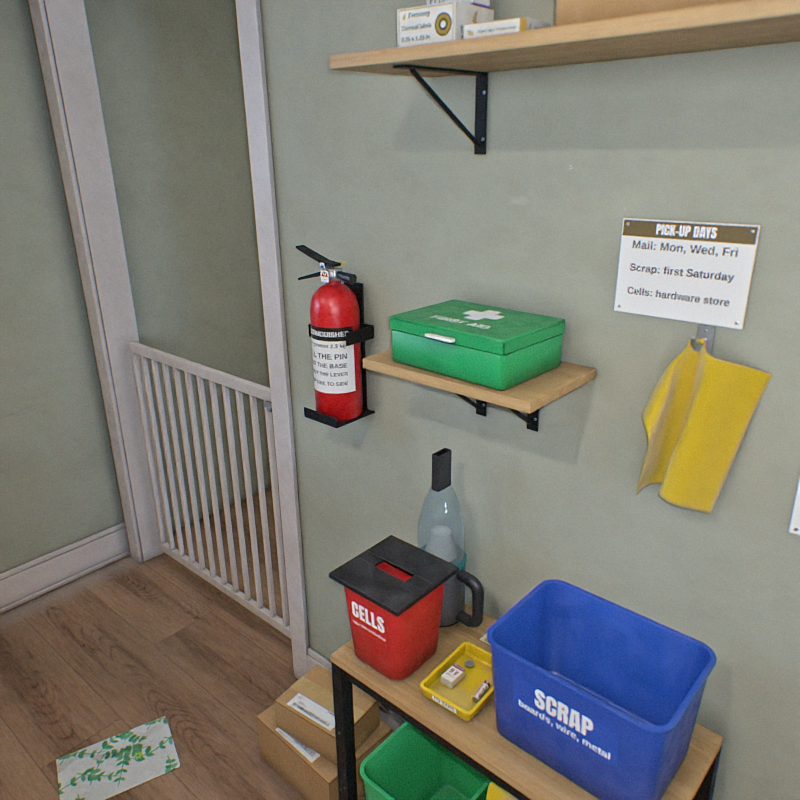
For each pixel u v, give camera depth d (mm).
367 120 1391
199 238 2793
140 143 2530
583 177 1121
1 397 2369
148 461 2666
